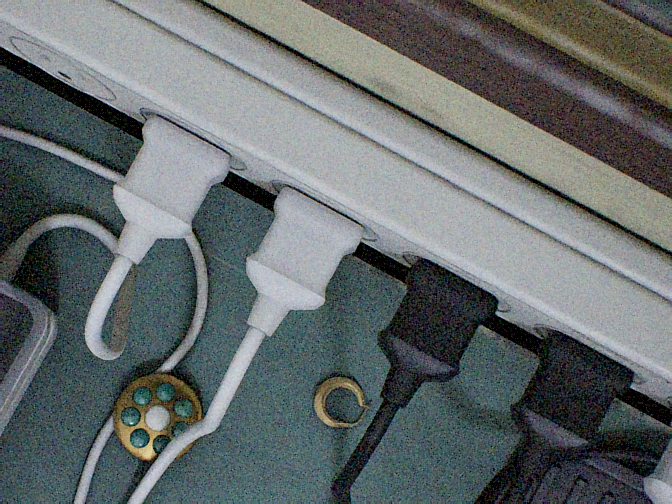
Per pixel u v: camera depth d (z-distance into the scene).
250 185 0.861
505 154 0.576
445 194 0.581
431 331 0.595
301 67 0.585
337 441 0.780
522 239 0.580
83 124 0.792
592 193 0.566
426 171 0.582
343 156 0.582
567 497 0.773
